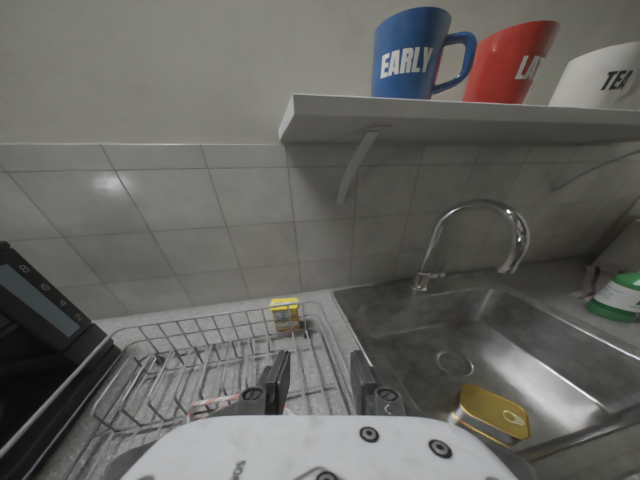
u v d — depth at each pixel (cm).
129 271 48.1
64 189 36.8
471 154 49.5
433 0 33.5
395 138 39.6
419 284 61.8
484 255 72.3
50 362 32.0
